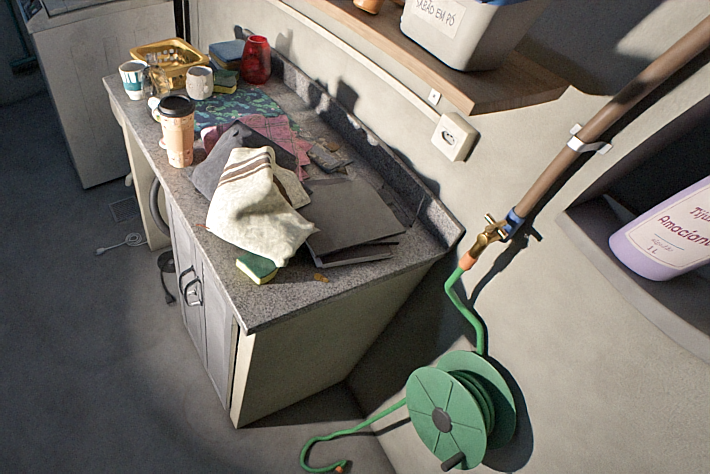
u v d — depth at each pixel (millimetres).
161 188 1539
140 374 1597
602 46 401
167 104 762
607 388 530
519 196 574
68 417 1522
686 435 458
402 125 763
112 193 2033
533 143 507
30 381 1586
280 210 733
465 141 602
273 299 733
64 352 1640
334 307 832
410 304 1010
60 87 1472
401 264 770
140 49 1030
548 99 413
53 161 2171
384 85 749
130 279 1792
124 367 1610
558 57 434
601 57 403
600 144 425
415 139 748
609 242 470
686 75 366
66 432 1496
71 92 1515
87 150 1818
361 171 890
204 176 817
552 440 675
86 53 1386
